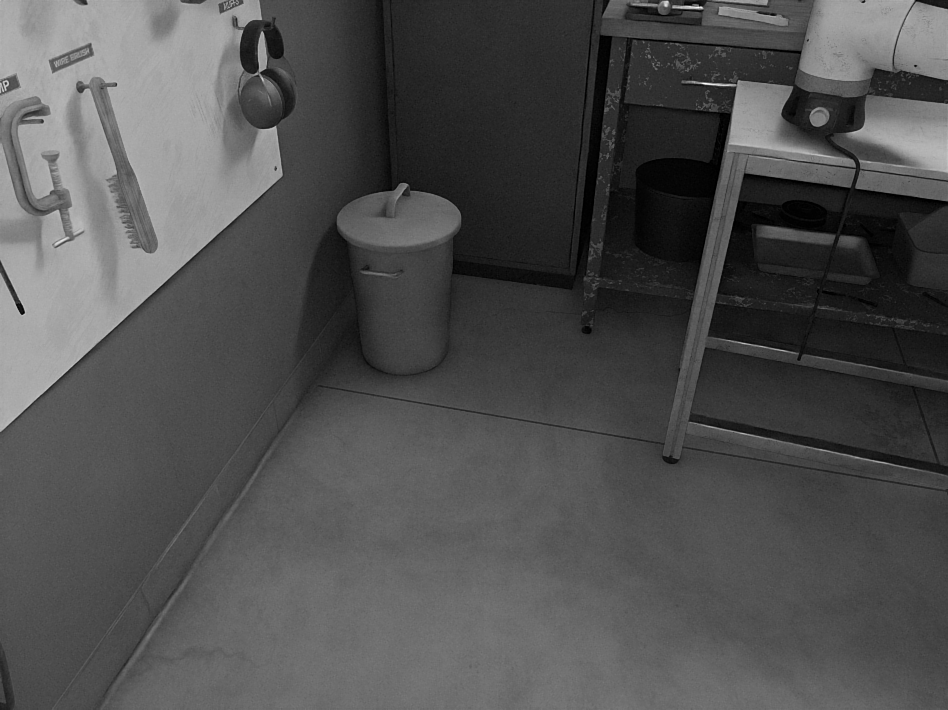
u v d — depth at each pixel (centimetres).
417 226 191.3
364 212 196.0
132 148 120.2
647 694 139.9
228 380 165.3
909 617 153.5
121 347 128.1
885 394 211.2
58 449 116.9
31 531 113.7
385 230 189.9
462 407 204.6
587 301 226.0
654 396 209.3
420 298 200.9
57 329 110.1
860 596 157.5
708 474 185.6
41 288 105.9
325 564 162.6
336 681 141.2
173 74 127.3
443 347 218.0
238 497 176.9
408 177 240.9
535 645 147.8
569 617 152.9
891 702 138.8
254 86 142.9
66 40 103.3
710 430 179.2
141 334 133.0
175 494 151.3
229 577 159.5
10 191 98.0
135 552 140.8
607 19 177.8
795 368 220.3
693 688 140.9
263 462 186.5
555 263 245.8
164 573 151.0
